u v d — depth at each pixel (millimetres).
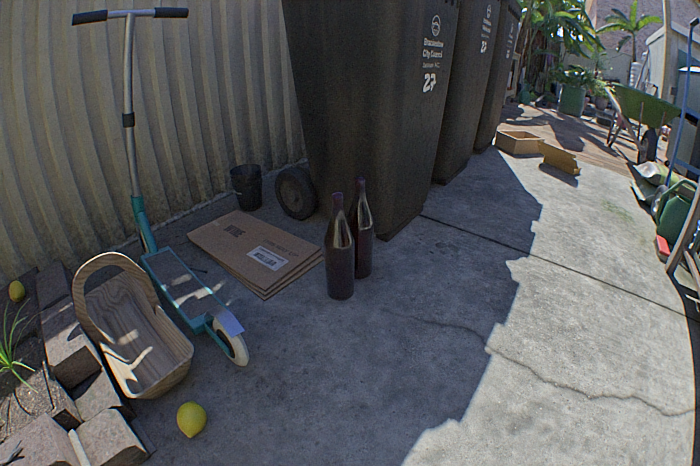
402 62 685
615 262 895
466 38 998
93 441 339
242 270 861
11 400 285
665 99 2042
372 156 847
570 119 3441
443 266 919
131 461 364
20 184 606
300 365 630
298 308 777
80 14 436
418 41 701
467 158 1556
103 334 572
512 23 1479
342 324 733
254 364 626
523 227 1107
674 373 460
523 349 640
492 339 675
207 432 477
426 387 580
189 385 562
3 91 446
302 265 899
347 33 693
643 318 655
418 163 978
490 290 822
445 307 775
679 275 784
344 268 916
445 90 953
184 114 1070
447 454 452
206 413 512
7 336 407
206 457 432
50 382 363
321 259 939
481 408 526
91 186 848
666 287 744
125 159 915
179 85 1008
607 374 534
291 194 1099
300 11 734
